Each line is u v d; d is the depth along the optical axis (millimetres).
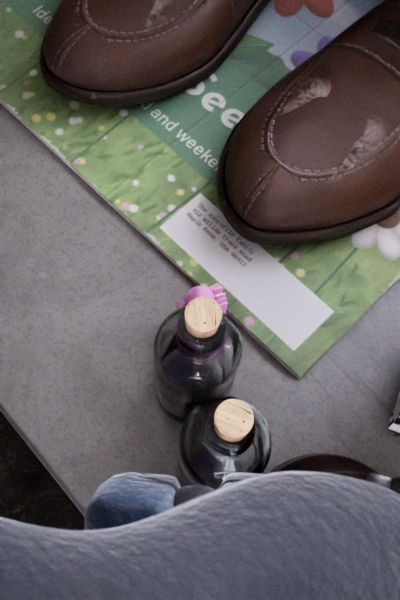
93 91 455
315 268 437
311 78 435
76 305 426
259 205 414
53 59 450
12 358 412
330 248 442
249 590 75
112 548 75
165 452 396
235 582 75
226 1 464
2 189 452
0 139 466
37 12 500
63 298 427
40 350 415
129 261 438
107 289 430
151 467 393
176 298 430
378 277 436
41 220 446
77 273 433
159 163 459
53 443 396
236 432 298
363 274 436
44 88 477
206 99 479
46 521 1263
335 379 416
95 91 456
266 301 427
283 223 419
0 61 484
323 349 418
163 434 400
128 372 412
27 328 419
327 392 413
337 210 423
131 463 393
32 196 451
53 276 432
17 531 73
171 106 476
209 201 451
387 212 441
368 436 404
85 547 74
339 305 428
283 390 412
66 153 459
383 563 82
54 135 464
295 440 402
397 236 447
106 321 423
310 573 78
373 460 399
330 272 436
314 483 87
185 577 74
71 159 458
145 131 468
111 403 405
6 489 1280
